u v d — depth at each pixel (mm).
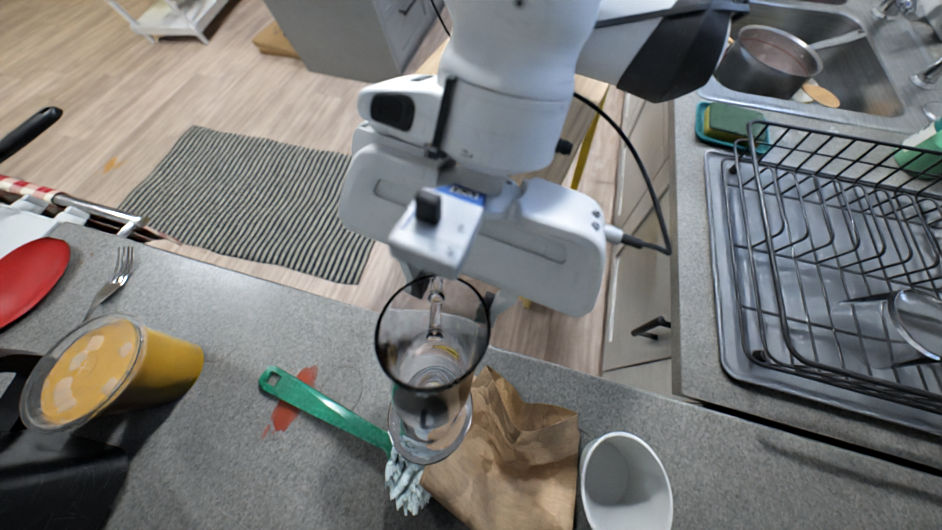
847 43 914
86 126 1818
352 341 481
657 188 870
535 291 249
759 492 395
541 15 181
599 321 1293
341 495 394
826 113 714
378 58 1804
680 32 230
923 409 417
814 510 387
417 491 372
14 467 311
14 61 2103
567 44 197
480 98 195
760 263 538
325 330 489
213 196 1580
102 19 2340
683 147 668
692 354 473
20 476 309
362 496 394
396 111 222
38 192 774
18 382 397
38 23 2315
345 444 419
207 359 469
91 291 519
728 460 411
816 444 419
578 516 384
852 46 895
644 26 238
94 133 1792
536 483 396
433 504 390
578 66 276
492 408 414
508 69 191
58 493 329
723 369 463
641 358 745
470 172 268
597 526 317
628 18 238
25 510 307
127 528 379
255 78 2020
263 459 411
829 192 609
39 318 498
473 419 424
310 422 431
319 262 1407
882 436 423
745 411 437
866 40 858
